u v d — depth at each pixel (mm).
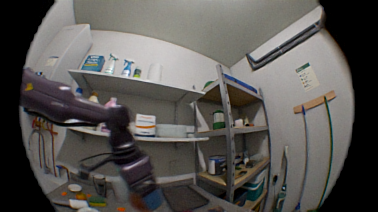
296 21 415
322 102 330
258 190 603
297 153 516
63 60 281
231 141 530
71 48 323
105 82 519
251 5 534
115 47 760
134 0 513
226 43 1113
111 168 493
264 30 780
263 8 511
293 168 496
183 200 449
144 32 922
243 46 1116
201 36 1039
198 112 994
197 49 1248
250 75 1224
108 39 735
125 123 149
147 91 690
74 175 286
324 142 251
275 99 876
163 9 681
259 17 638
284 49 686
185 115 915
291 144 611
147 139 478
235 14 694
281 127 766
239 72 1411
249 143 1112
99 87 564
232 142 532
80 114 92
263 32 813
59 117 58
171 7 669
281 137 742
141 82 573
